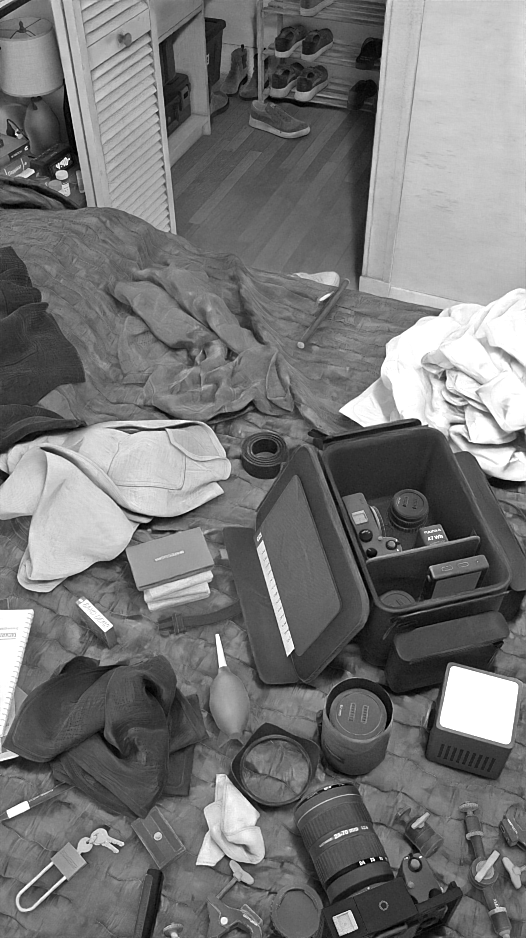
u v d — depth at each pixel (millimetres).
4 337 1518
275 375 1586
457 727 1042
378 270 2585
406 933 927
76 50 2055
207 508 1422
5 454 1445
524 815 1062
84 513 1294
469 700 1066
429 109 2181
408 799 1084
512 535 1210
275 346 1603
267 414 1576
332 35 3662
